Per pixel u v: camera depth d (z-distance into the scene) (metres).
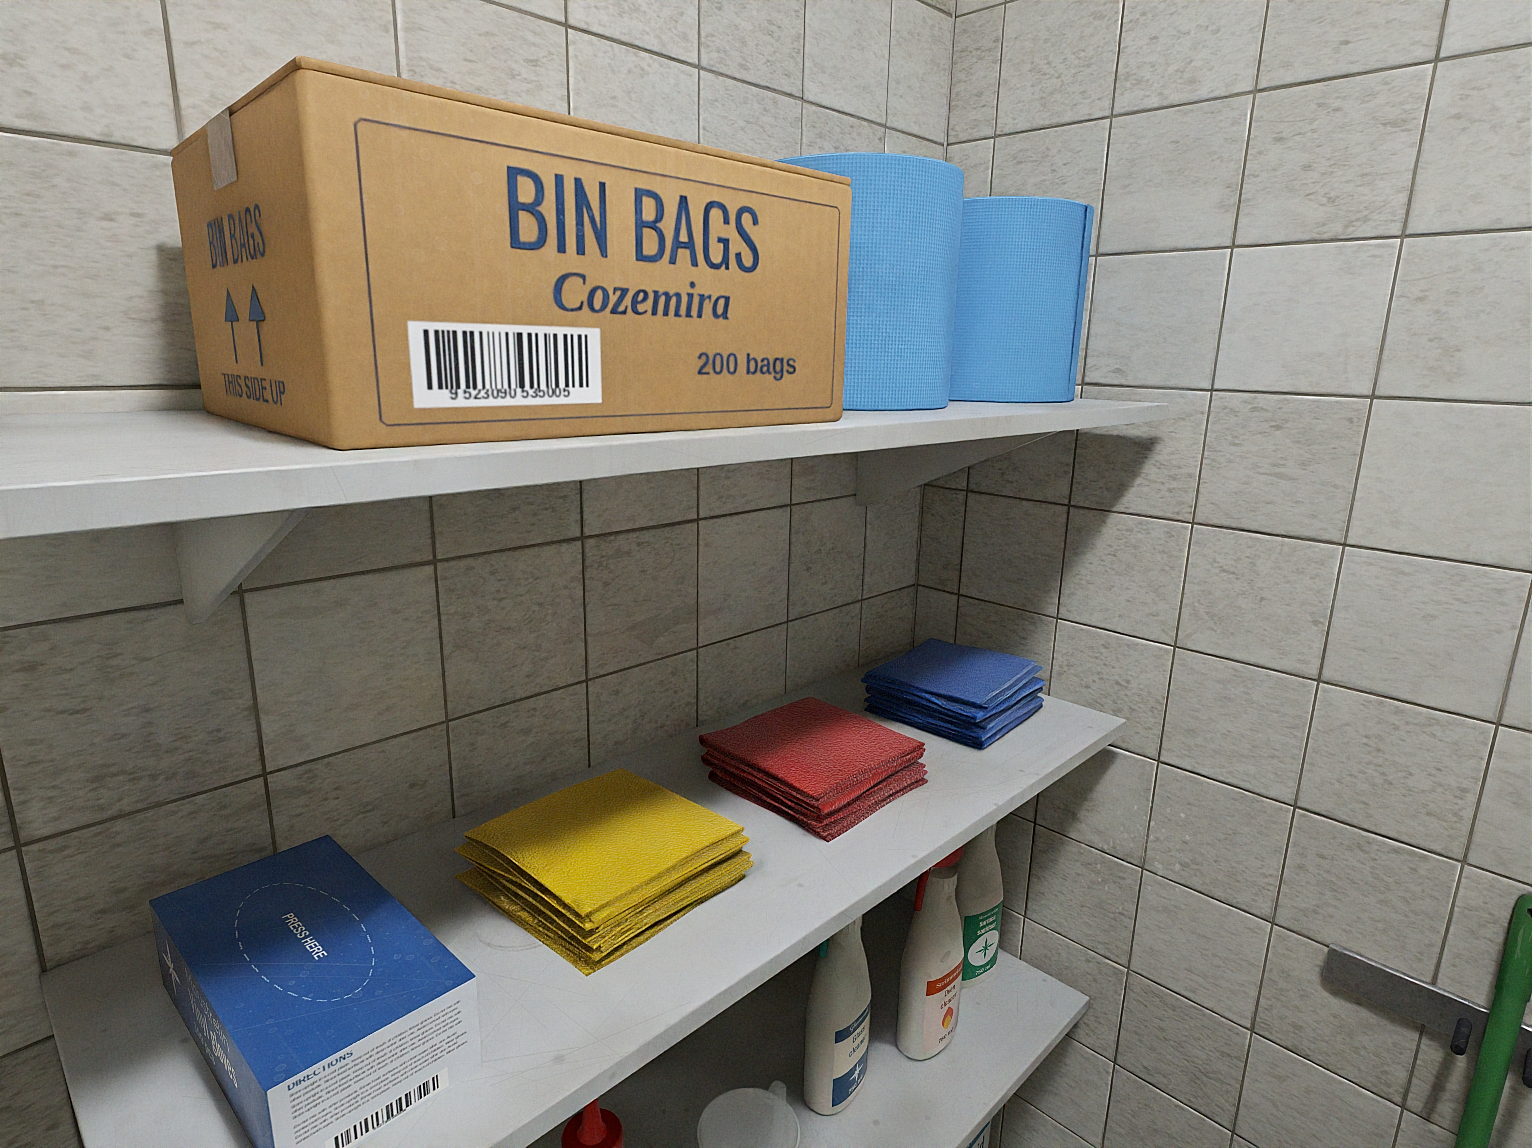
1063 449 1.091
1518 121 0.752
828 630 1.158
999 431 0.717
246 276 0.446
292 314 0.400
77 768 0.594
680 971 0.613
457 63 0.684
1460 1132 0.849
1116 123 0.985
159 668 0.618
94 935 0.620
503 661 0.815
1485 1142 0.834
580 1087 0.517
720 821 0.722
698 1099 0.985
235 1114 0.491
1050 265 0.871
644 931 0.646
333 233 0.369
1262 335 0.915
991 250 0.866
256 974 0.510
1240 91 0.895
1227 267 0.930
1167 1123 1.138
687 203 0.487
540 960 0.621
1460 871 0.869
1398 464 0.850
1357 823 0.925
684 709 0.996
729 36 0.864
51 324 0.541
